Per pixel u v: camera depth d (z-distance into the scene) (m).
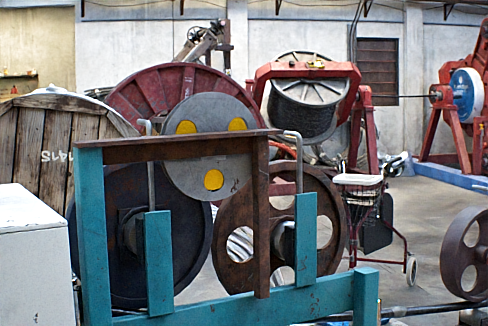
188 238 1.544
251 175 1.497
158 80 5.575
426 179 9.191
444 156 10.764
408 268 4.452
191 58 7.613
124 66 9.809
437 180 9.087
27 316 1.120
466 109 8.958
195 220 1.548
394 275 4.785
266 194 1.486
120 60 9.783
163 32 9.877
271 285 2.438
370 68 10.820
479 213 2.028
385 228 4.396
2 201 1.322
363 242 4.281
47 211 1.218
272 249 1.644
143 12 9.765
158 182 1.489
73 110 3.457
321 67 8.122
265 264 1.506
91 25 9.610
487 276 2.135
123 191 1.448
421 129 10.954
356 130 9.025
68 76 12.822
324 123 8.449
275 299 1.575
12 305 1.104
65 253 1.146
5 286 1.094
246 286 1.642
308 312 1.632
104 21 9.648
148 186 1.396
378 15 10.638
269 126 8.563
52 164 3.484
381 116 10.881
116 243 1.452
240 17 9.999
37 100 3.398
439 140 11.195
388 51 10.856
